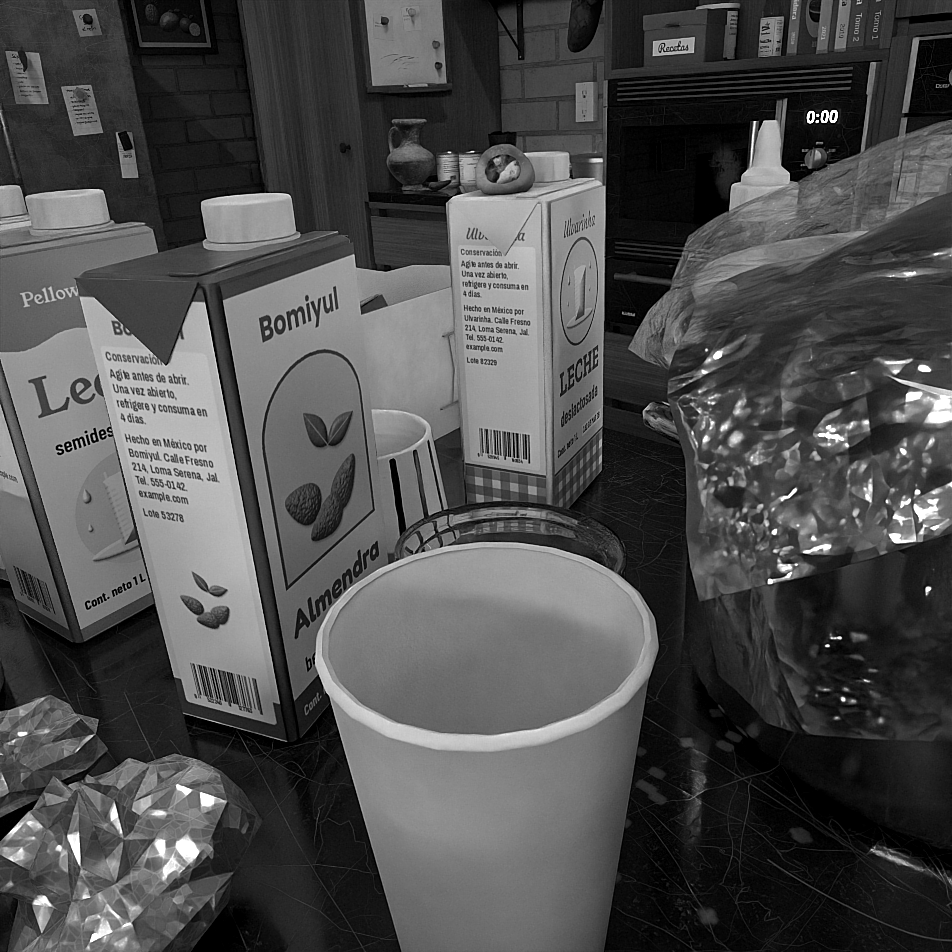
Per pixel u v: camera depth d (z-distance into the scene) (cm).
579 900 20.9
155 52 353.1
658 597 42.8
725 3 186.7
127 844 23.6
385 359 57.5
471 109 278.7
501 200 43.2
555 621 24.6
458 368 48.7
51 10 262.1
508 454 49.3
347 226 269.3
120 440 30.6
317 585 34.0
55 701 31.7
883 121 150.6
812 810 29.8
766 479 17.0
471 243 45.1
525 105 281.2
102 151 283.4
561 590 24.2
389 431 50.2
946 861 27.5
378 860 21.8
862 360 17.1
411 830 19.3
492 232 44.1
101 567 41.3
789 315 20.1
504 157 43.9
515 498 50.3
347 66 244.6
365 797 20.4
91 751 31.3
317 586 34.0
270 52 267.7
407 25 250.9
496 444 49.5
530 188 47.0
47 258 36.1
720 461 18.2
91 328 28.9
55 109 269.9
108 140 283.9
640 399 209.4
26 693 38.2
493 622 25.3
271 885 28.0
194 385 28.1
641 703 19.9
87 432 39.2
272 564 30.9
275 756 33.6
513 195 44.0
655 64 183.7
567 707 25.3
